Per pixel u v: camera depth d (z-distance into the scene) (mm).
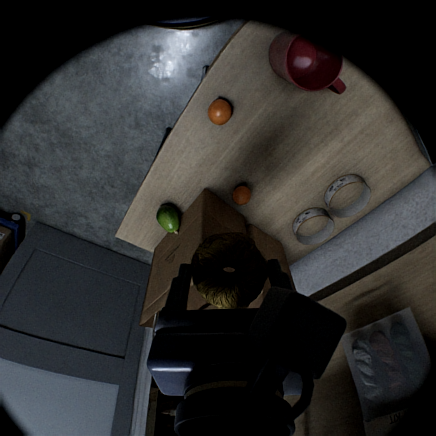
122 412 1241
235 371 116
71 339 1313
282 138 395
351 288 485
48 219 1565
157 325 158
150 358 136
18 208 1471
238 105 353
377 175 443
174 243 495
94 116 1045
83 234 1693
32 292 1313
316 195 491
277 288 82
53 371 1149
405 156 401
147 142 1169
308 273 625
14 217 1461
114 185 1370
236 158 428
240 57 296
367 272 482
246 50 288
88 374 1252
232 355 132
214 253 218
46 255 1493
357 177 438
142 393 1402
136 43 801
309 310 67
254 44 280
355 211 491
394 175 439
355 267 512
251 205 514
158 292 454
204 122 375
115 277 1735
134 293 1756
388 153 402
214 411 99
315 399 453
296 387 139
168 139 398
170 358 134
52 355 1191
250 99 345
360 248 518
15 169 1233
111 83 931
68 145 1154
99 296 1575
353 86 313
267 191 485
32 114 991
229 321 154
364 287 460
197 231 412
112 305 1597
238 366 118
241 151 417
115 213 1543
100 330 1451
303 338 67
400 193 469
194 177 459
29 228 1626
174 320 160
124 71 895
